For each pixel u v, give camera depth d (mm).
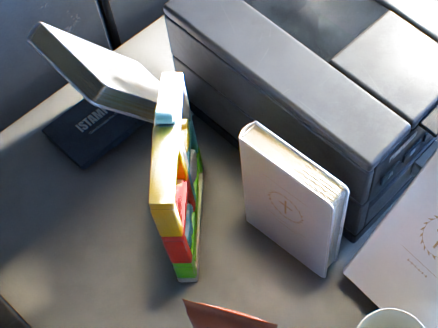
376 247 713
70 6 807
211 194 799
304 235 705
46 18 788
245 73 673
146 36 903
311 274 763
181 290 739
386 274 711
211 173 812
